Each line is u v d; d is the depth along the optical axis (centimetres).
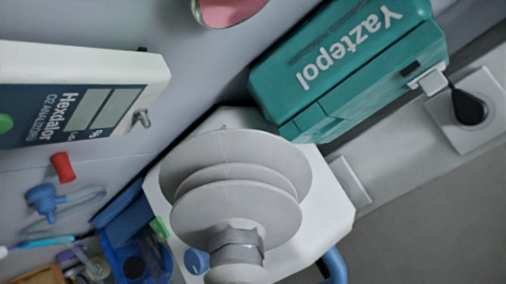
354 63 30.2
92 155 36.6
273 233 9.6
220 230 8.9
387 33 28.6
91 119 24.1
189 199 8.7
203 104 39.2
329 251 40.6
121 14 21.7
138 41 24.7
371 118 60.3
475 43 51.6
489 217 52.1
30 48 18.6
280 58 33.0
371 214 61.4
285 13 31.1
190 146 9.2
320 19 31.0
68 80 19.8
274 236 9.7
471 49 51.9
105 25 21.8
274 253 35.6
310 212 37.5
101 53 21.6
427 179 50.2
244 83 39.7
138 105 25.7
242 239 8.6
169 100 34.5
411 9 27.4
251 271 8.0
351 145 55.8
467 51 52.2
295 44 32.3
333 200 43.0
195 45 28.5
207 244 9.9
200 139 9.1
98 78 21.2
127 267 61.4
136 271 61.3
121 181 47.8
